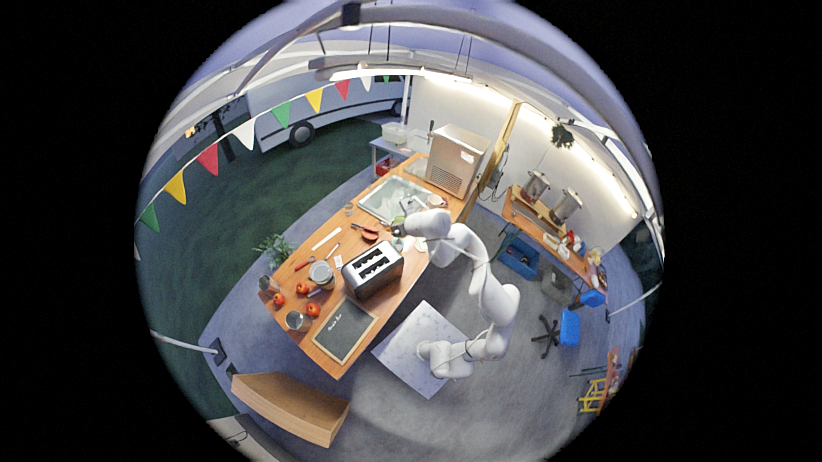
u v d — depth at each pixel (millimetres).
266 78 537
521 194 1574
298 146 3271
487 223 2484
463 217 1836
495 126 1582
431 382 770
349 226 1062
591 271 1256
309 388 1105
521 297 1862
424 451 806
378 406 1138
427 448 833
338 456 673
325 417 684
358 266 808
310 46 587
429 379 780
